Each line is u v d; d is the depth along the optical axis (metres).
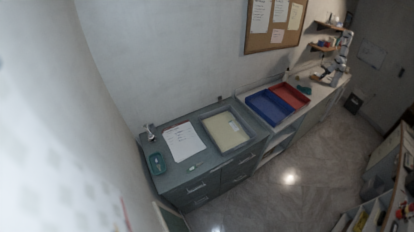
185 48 0.811
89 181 0.243
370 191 1.116
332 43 1.451
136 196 0.499
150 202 0.632
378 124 2.031
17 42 0.086
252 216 1.355
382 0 1.001
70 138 0.237
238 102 1.320
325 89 1.436
